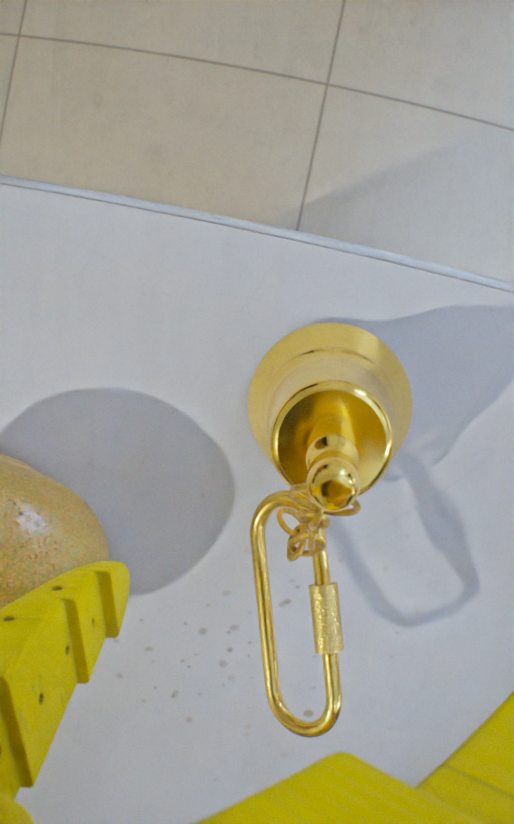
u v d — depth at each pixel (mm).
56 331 169
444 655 179
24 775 81
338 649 145
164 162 1028
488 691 180
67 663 96
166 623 184
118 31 989
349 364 145
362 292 160
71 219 163
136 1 976
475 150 978
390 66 964
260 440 164
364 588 176
